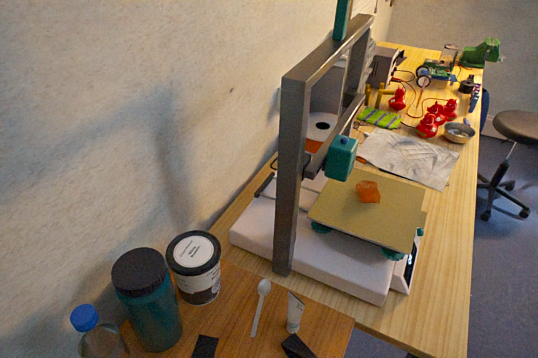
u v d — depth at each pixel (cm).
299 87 51.3
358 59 84.7
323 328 70.3
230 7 74.2
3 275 46.3
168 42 60.8
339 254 80.2
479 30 249.1
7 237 45.2
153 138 65.1
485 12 241.8
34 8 39.8
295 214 69.2
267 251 82.6
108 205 59.8
